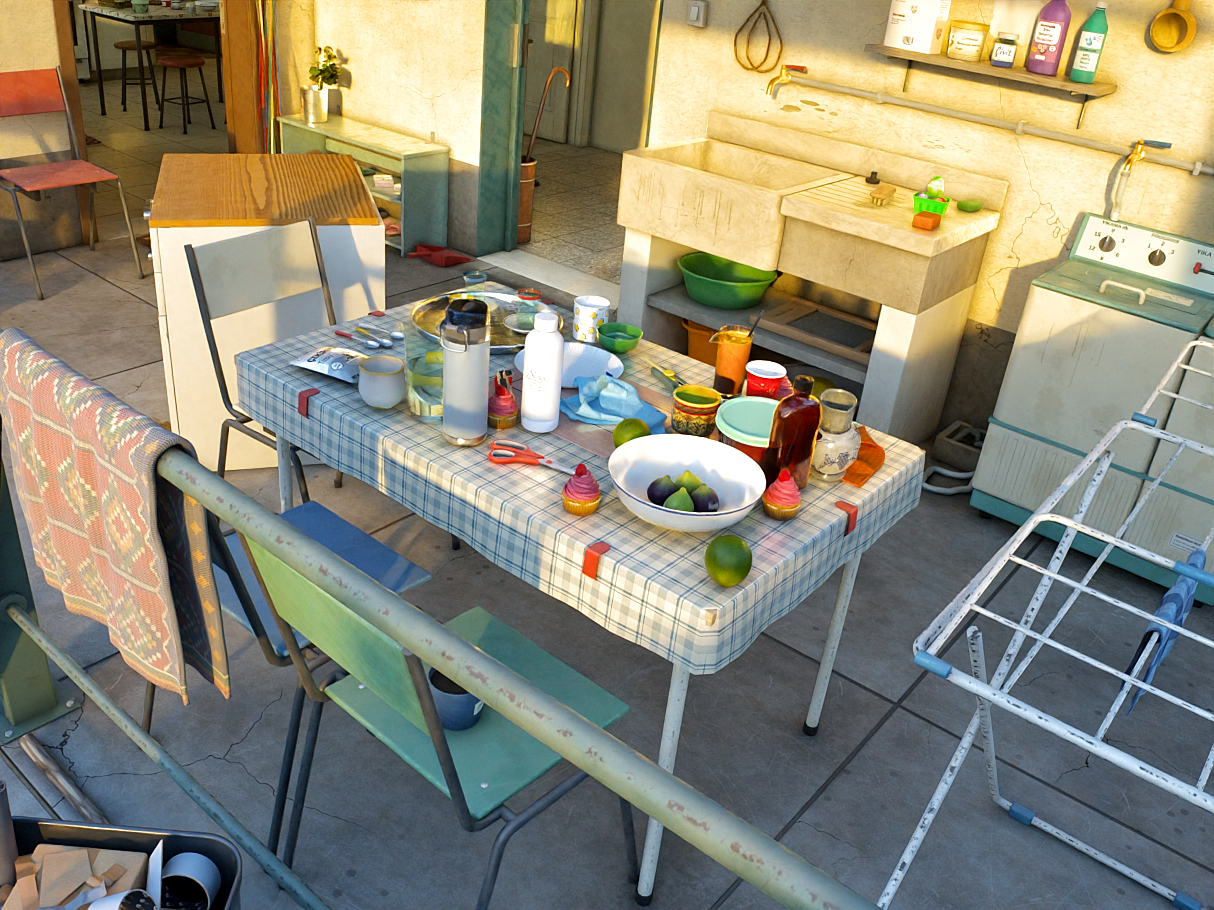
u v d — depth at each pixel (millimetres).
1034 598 1731
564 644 2571
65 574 1614
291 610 1482
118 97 7823
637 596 1570
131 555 1432
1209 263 2947
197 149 6576
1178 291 2973
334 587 1119
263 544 1189
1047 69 3068
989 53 3281
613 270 5129
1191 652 2759
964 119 3403
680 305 3813
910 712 2462
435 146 4978
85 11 7970
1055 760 2350
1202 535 2839
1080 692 2573
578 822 2080
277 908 1837
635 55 7096
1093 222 3129
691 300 3871
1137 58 3012
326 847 1967
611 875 1972
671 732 1706
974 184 3429
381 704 1686
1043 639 1196
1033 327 2960
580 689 1762
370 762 2169
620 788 910
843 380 3911
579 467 1676
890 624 2759
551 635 2597
